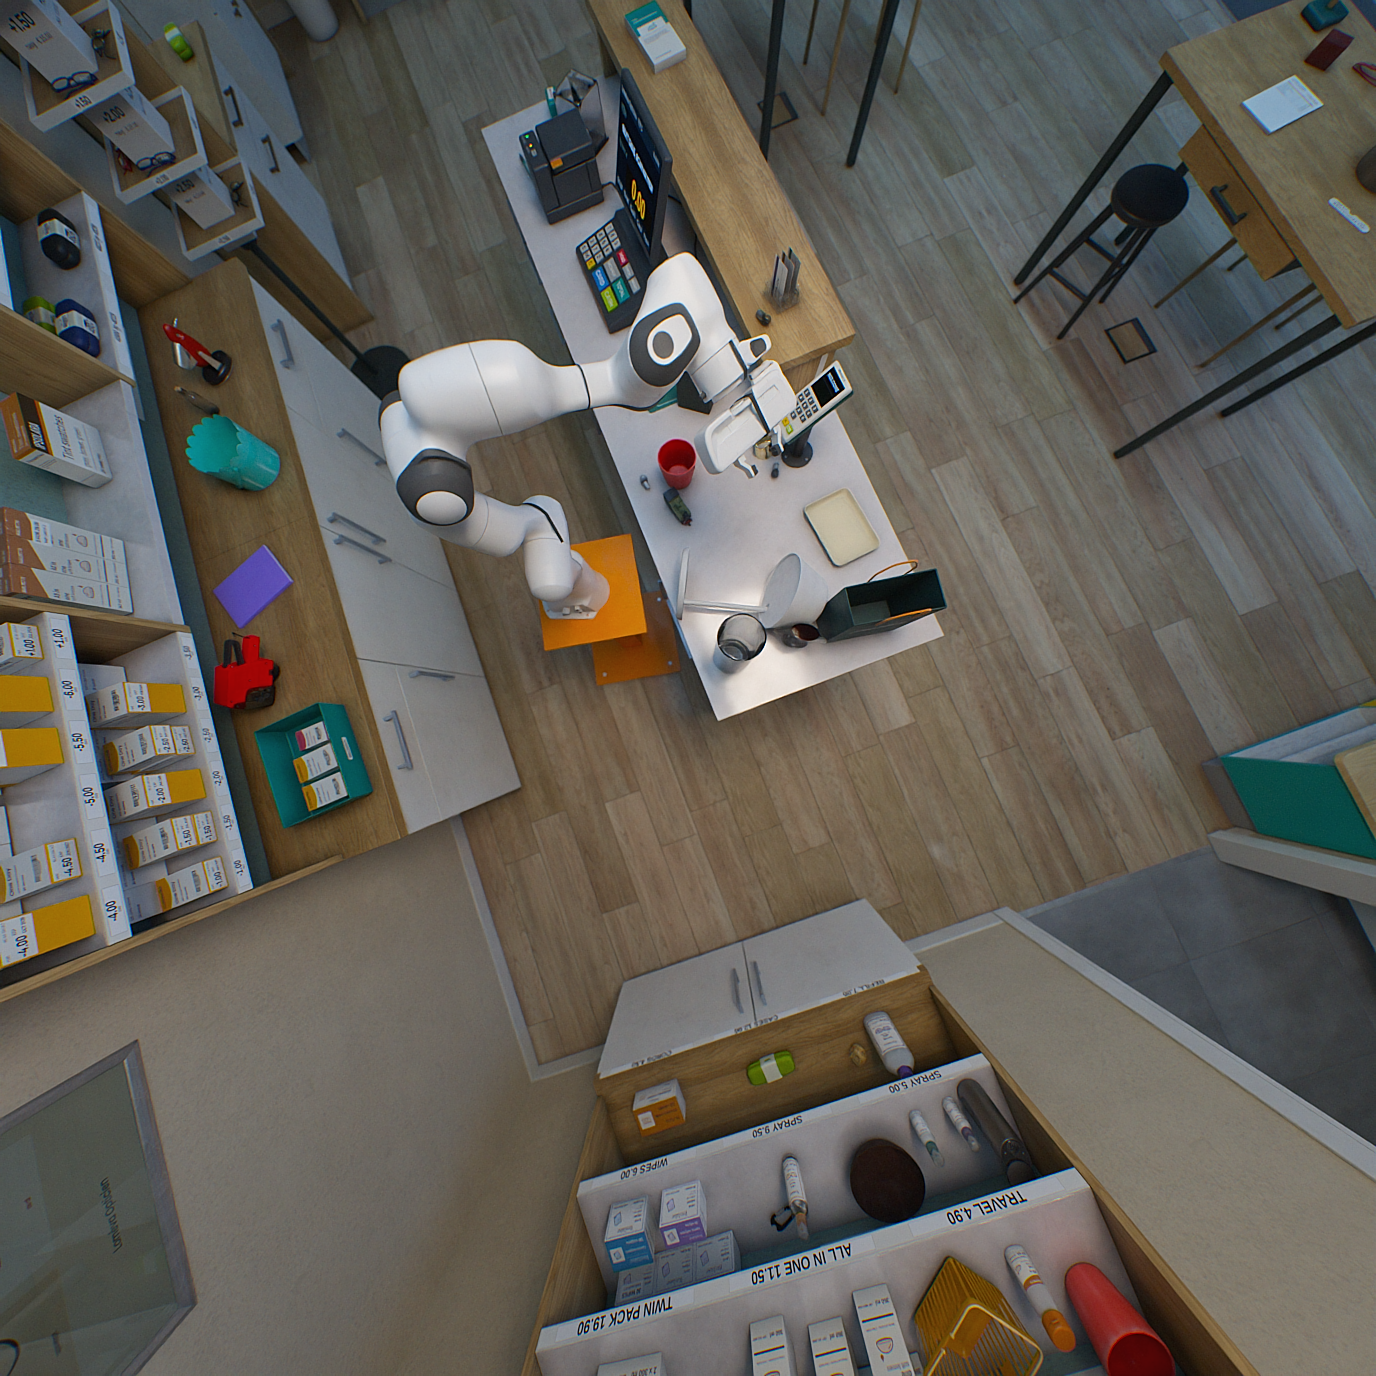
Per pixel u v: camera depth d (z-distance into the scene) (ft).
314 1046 3.646
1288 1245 2.335
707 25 7.675
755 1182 3.250
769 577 3.481
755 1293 2.435
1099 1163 2.992
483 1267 3.834
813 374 3.444
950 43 7.184
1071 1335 1.991
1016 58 7.043
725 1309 2.441
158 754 2.808
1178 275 6.445
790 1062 4.041
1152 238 6.538
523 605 6.926
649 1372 2.381
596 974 6.276
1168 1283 1.917
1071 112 6.859
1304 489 5.989
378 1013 4.293
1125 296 6.491
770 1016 4.276
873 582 2.734
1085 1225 2.315
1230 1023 5.467
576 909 6.392
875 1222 3.109
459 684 5.717
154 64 4.531
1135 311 6.455
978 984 4.841
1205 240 6.456
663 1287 3.040
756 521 3.608
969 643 6.227
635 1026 4.910
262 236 6.157
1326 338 6.152
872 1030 3.933
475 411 1.704
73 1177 2.283
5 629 2.356
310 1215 3.183
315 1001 3.789
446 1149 4.419
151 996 2.843
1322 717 5.697
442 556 6.669
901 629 3.413
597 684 6.643
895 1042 3.716
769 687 3.467
